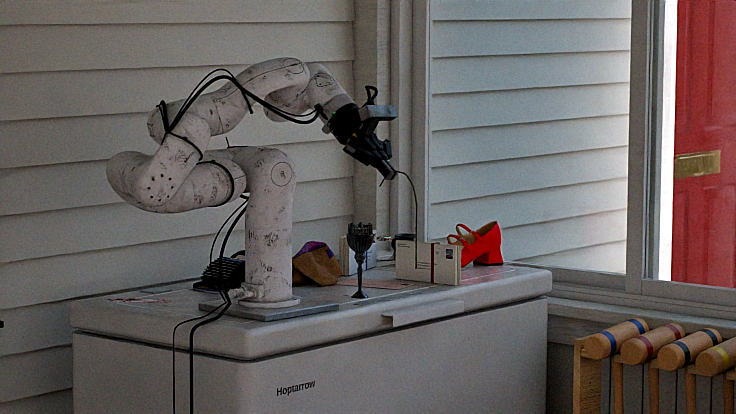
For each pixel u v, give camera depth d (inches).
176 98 164.75
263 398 137.28
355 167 184.75
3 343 151.43
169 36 163.74
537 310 165.15
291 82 138.84
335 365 143.56
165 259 165.39
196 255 168.45
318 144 180.82
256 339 135.94
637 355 153.30
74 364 148.15
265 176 140.98
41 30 152.35
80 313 147.09
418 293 152.24
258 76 138.17
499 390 161.43
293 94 140.07
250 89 137.83
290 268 143.48
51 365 155.85
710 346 154.66
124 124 160.35
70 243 156.25
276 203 141.71
